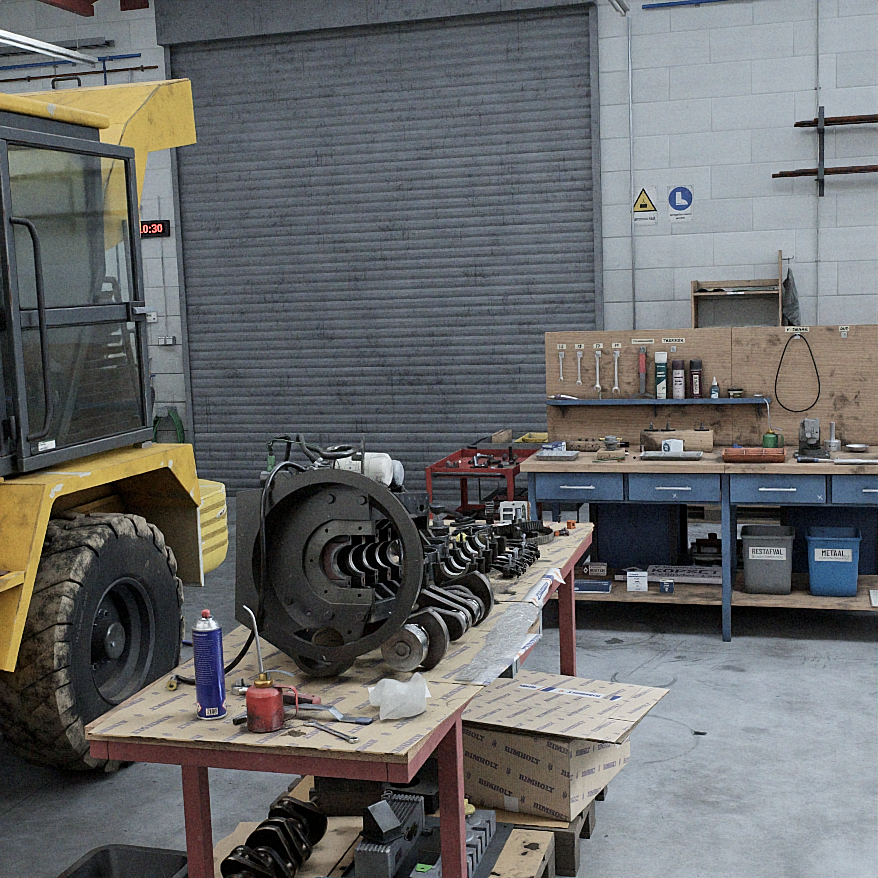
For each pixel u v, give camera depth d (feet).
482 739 13.053
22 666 14.432
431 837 11.795
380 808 11.751
